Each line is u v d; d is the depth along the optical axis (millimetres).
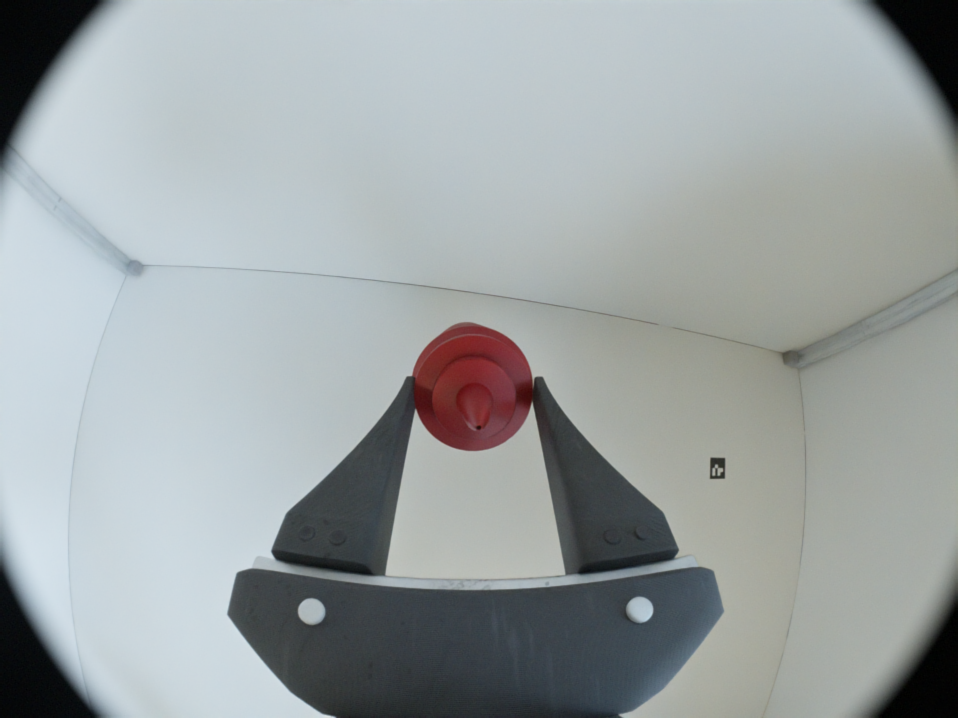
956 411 207
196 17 128
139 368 471
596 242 409
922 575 190
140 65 147
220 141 269
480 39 188
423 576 436
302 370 509
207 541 405
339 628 51
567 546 83
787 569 466
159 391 465
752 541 482
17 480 227
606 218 364
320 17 161
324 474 466
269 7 143
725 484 513
